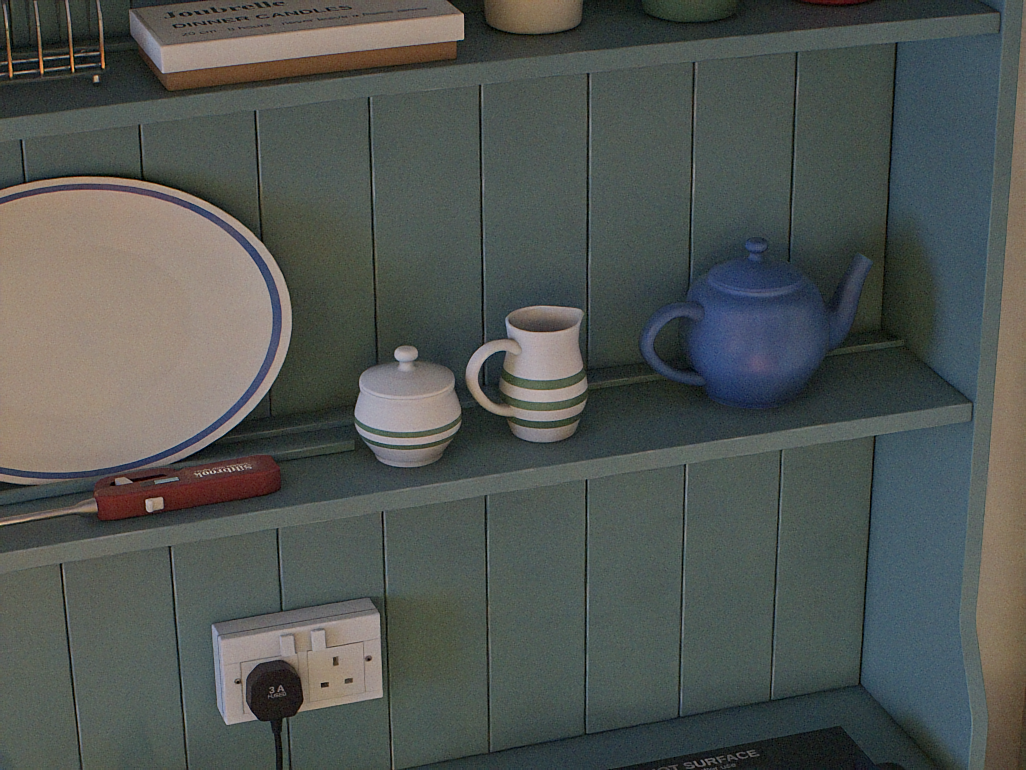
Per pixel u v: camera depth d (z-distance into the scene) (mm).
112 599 2362
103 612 2366
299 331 2297
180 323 2230
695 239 2381
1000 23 2172
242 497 2183
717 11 2129
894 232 2431
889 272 2456
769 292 2281
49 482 2202
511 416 2263
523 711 2566
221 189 2210
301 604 2429
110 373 2220
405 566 2446
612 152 2312
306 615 2417
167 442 2234
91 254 2193
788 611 2613
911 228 2397
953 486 2414
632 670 2585
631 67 2084
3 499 2178
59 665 2376
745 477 2521
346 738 2515
